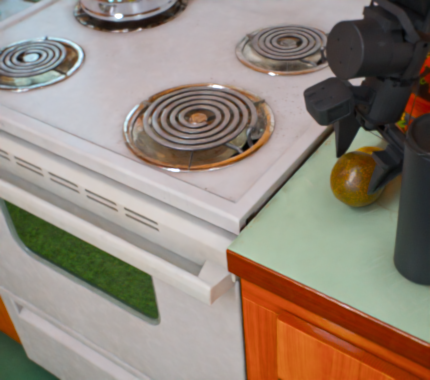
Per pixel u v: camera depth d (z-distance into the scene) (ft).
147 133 3.219
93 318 4.300
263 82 3.606
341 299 2.437
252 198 2.839
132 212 3.150
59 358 5.279
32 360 5.881
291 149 3.092
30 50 3.952
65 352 5.100
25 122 3.405
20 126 3.396
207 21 4.217
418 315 2.362
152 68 3.798
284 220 2.782
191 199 2.866
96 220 3.452
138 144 3.286
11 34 4.234
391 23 2.163
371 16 2.234
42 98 3.615
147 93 3.592
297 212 2.816
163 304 3.567
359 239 2.670
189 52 3.918
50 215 3.354
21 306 5.240
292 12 4.192
